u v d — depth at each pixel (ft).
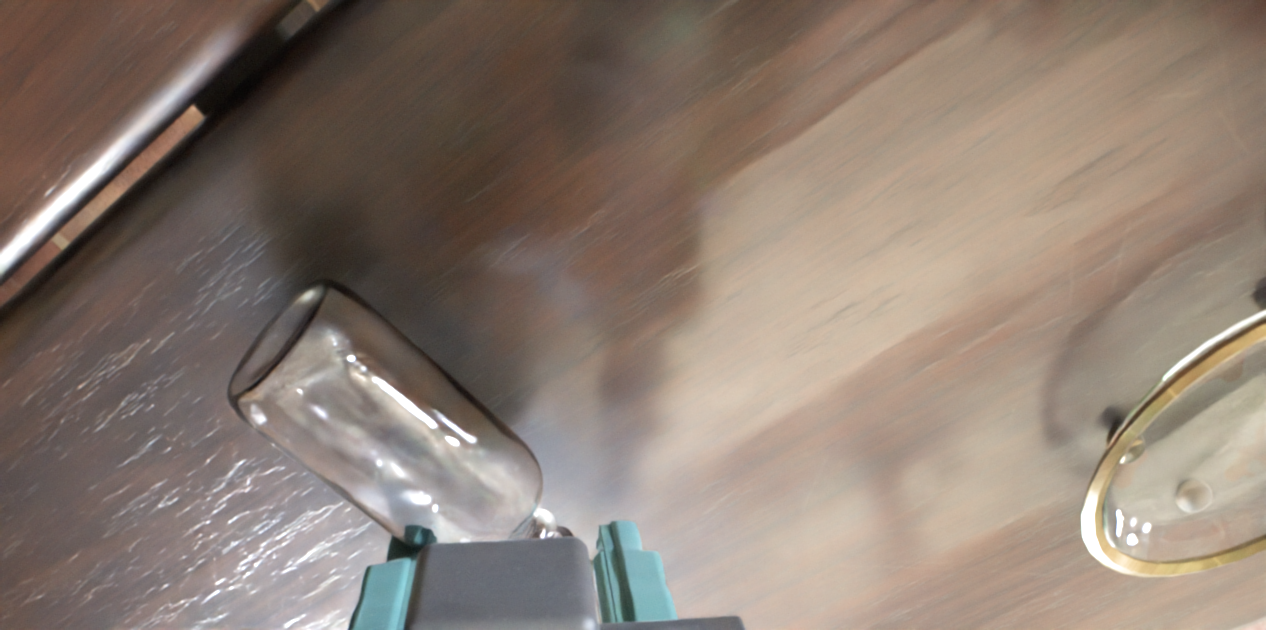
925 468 0.970
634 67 0.712
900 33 0.701
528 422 0.922
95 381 0.881
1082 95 0.732
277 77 0.718
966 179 0.774
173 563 1.034
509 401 0.905
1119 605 1.110
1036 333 0.869
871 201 0.784
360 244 0.799
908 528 1.023
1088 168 0.770
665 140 0.748
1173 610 1.118
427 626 0.548
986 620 1.122
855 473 0.972
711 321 0.854
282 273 0.815
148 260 0.804
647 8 0.686
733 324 0.856
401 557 0.872
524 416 0.917
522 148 0.750
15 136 0.736
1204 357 0.810
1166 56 0.715
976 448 0.954
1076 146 0.758
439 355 0.871
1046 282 0.836
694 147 0.752
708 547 1.035
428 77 0.714
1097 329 0.868
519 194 0.774
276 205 0.776
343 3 0.695
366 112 0.729
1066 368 0.894
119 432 0.919
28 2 0.675
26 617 1.084
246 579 1.052
